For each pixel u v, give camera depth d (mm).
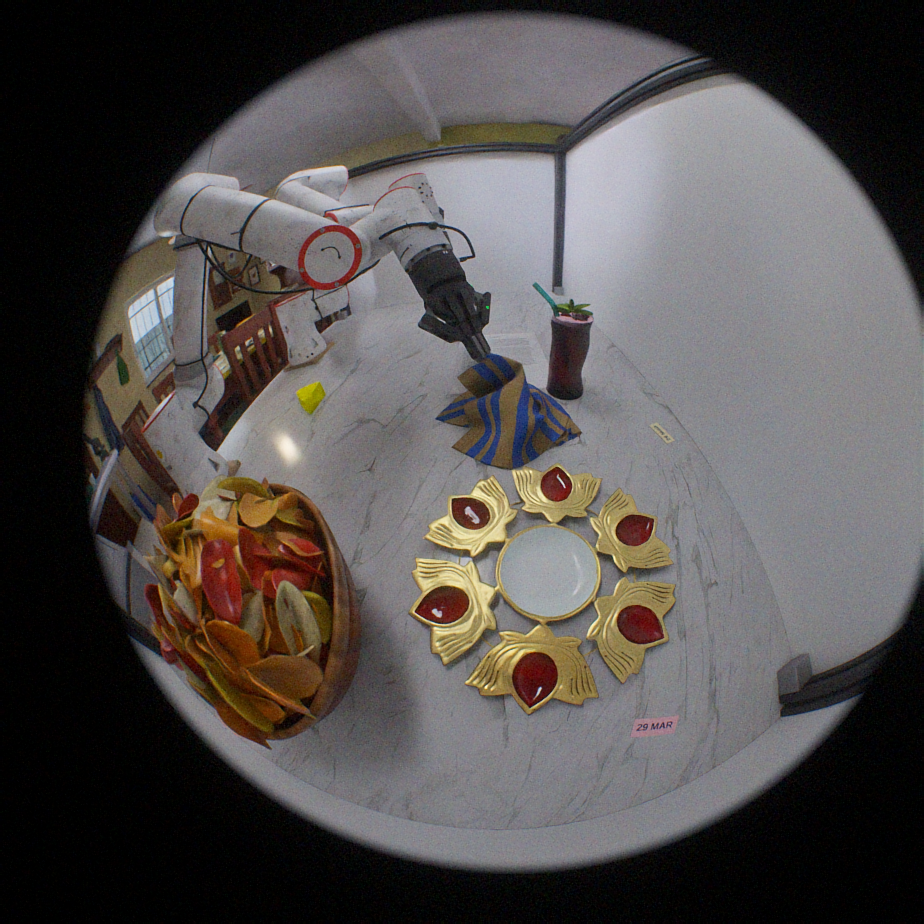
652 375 523
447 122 1352
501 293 1117
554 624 225
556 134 1630
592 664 191
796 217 92
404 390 528
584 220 694
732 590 220
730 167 136
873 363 66
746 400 276
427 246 292
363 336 805
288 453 397
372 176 637
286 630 90
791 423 200
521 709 161
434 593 241
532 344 673
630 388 524
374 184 669
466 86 682
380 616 223
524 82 661
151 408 810
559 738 135
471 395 501
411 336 755
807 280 124
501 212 864
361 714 136
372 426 446
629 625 213
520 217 886
